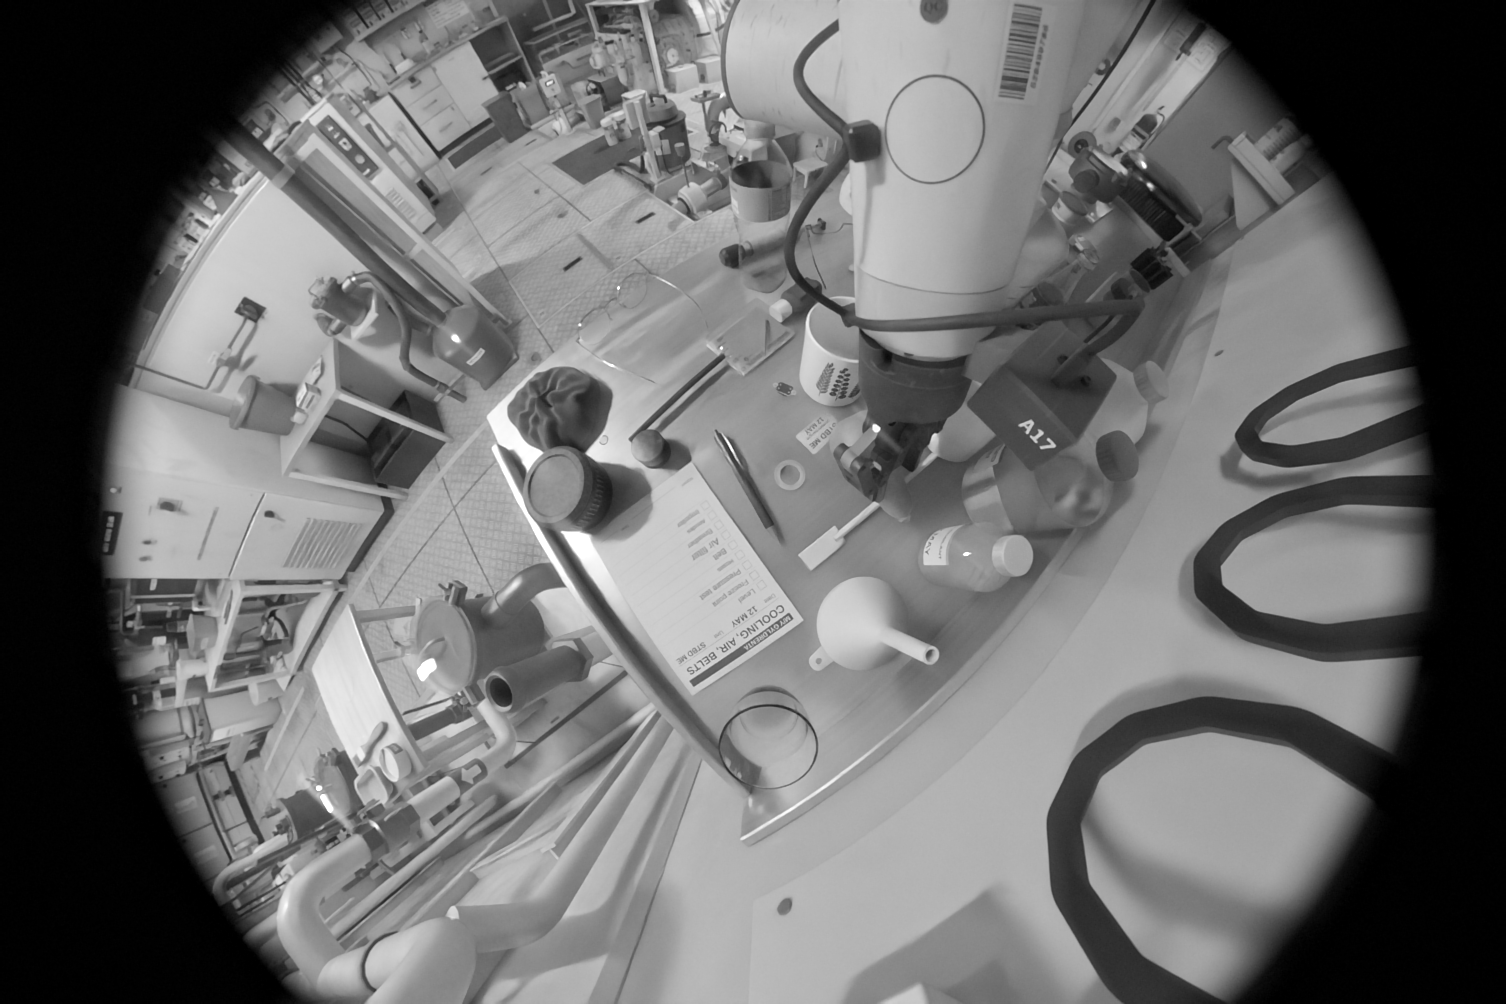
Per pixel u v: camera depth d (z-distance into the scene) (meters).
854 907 0.114
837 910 0.117
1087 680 0.135
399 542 1.188
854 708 0.312
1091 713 0.118
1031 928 0.059
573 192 1.471
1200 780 0.054
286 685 1.023
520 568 1.173
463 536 1.190
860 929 0.100
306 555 0.825
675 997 0.101
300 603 0.972
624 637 0.321
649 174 1.472
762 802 0.257
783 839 0.209
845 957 0.089
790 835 0.210
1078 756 0.083
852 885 0.128
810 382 0.322
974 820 0.120
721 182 1.424
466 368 1.102
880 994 0.065
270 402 0.505
